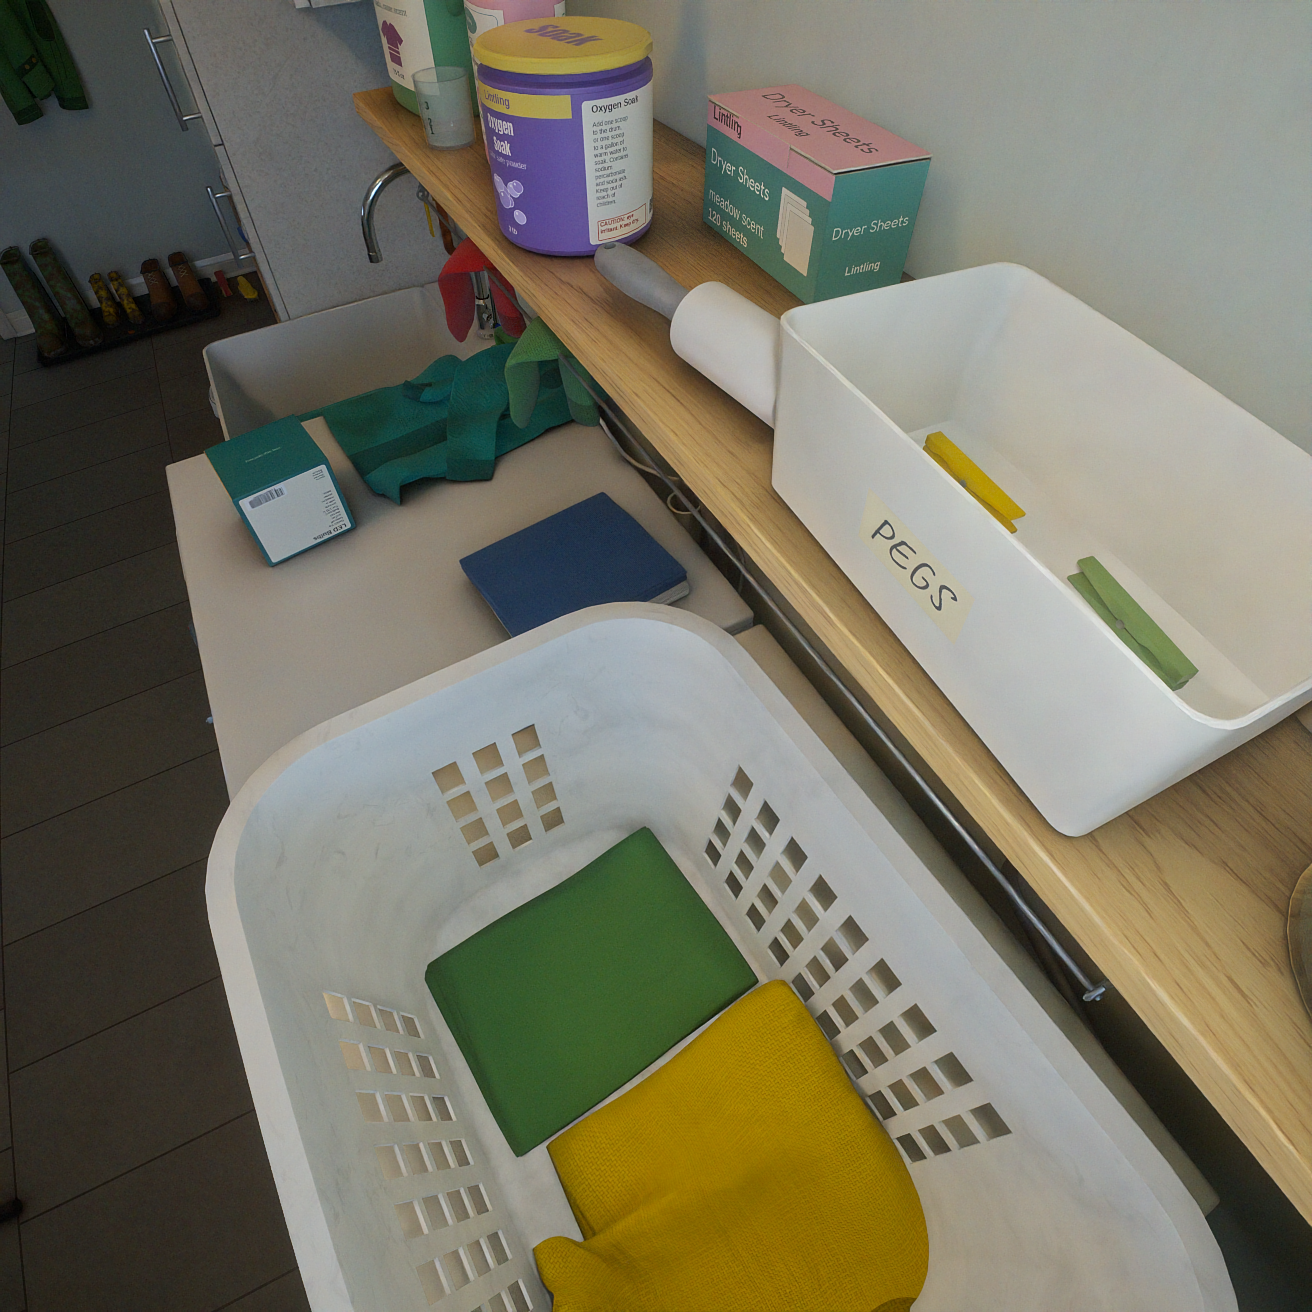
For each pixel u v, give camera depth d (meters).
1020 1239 0.432
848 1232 0.517
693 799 0.663
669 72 0.732
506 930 0.672
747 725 0.541
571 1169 0.543
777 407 0.364
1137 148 0.385
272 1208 1.319
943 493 0.270
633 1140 0.551
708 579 0.948
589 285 0.552
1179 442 0.321
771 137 0.494
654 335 0.508
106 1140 1.377
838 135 0.493
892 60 0.499
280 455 0.920
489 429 1.080
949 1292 0.480
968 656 0.294
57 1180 1.331
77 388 2.957
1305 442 0.370
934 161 0.505
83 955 1.595
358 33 1.317
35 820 1.792
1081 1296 0.378
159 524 2.446
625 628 0.567
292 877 0.497
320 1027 0.440
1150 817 0.291
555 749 0.628
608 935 0.669
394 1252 0.372
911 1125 0.517
